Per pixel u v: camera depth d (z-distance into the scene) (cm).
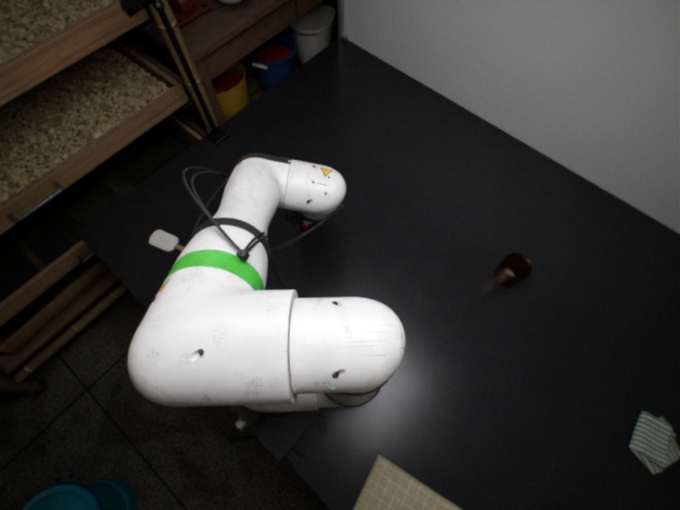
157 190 123.8
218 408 165.7
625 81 97.9
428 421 93.6
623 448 91.1
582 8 93.2
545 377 98.3
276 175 70.2
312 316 37.3
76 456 157.5
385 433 92.4
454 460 89.9
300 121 137.2
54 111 133.2
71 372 172.3
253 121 137.2
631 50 92.3
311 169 72.6
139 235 116.5
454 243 115.4
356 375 36.1
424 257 113.3
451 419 93.8
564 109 114.3
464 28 118.1
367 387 37.6
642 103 98.8
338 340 36.0
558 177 126.4
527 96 119.6
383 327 36.6
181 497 151.2
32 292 137.3
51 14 106.4
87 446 159.1
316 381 36.4
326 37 211.1
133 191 123.6
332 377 36.2
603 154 115.9
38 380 170.7
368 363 35.8
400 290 108.7
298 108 140.0
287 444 89.0
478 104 134.7
